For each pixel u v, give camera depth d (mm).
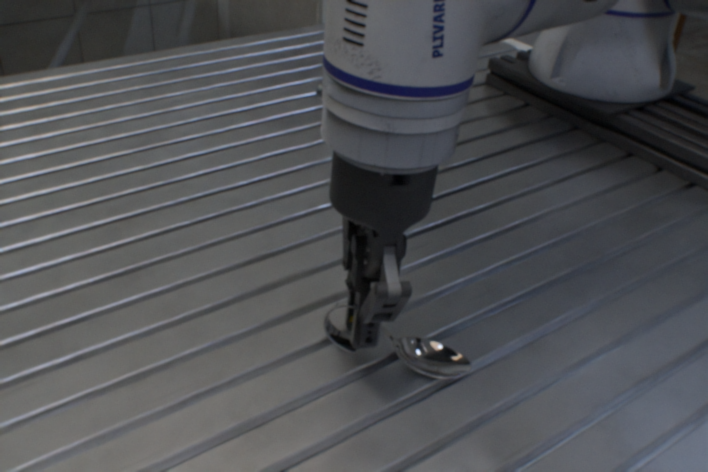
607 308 676
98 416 538
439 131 465
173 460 515
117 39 1958
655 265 739
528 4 464
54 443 516
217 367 587
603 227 795
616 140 961
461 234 769
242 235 754
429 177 499
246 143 926
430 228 784
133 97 1018
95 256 703
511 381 590
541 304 676
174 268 694
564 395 580
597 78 957
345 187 500
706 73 3491
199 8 2057
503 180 872
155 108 992
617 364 614
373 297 513
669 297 695
